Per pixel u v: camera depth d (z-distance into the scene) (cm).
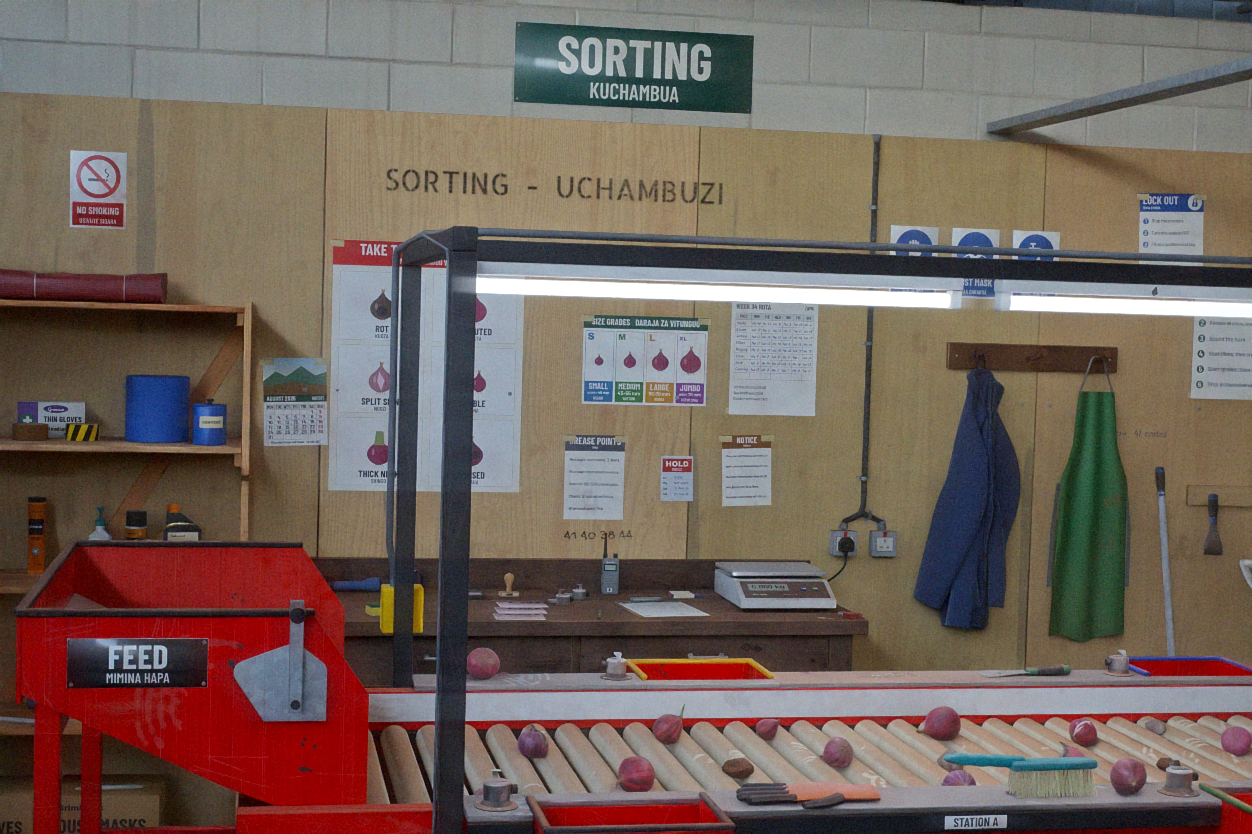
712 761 375.5
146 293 555.0
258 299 595.9
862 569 639.0
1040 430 648.1
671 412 623.3
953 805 314.1
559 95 611.7
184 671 302.1
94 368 587.7
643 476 622.8
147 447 552.8
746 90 623.3
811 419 632.5
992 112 640.1
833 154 628.4
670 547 626.0
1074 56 644.5
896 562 641.2
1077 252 373.6
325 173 599.9
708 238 359.4
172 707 302.3
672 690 411.2
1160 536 652.4
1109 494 651.0
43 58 581.4
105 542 384.7
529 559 615.0
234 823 604.4
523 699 404.6
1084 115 581.8
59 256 583.7
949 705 423.0
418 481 608.8
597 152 613.4
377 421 605.1
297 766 306.6
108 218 585.7
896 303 366.9
